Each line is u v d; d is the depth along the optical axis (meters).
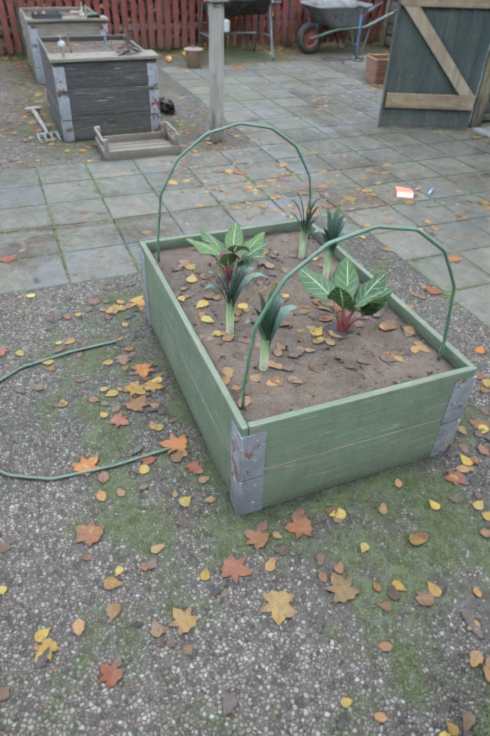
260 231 2.552
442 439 1.941
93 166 4.174
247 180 4.040
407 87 4.997
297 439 1.639
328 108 5.676
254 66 7.201
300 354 1.857
